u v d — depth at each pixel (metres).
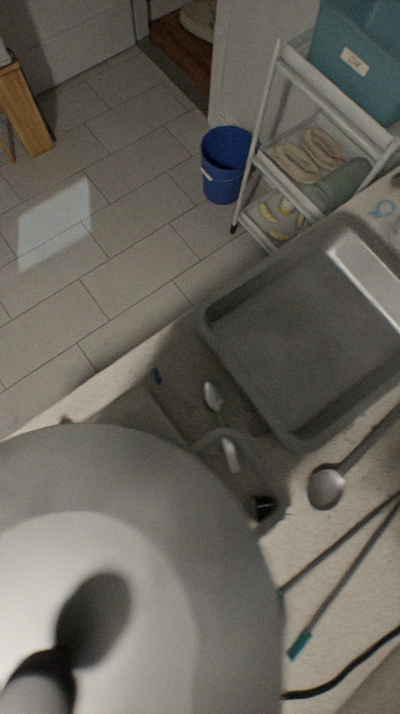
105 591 0.168
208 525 0.186
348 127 0.815
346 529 0.447
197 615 0.169
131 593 0.169
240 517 0.191
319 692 0.392
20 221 1.608
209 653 0.165
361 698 0.385
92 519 0.179
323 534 0.444
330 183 1.078
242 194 1.357
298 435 0.446
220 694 0.162
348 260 0.534
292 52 0.832
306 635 0.401
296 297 0.534
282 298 0.532
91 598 0.167
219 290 0.467
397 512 0.448
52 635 0.161
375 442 0.470
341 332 0.519
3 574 0.170
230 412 0.485
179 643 0.164
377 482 0.464
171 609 0.168
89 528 0.177
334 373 0.501
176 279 1.549
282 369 0.500
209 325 0.502
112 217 1.630
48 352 1.434
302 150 1.152
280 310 0.526
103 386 0.490
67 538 0.175
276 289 0.536
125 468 0.192
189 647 0.164
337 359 0.507
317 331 0.519
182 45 1.973
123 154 1.739
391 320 0.524
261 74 1.359
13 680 0.131
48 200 1.646
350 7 0.814
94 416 0.477
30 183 1.670
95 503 0.182
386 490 0.462
